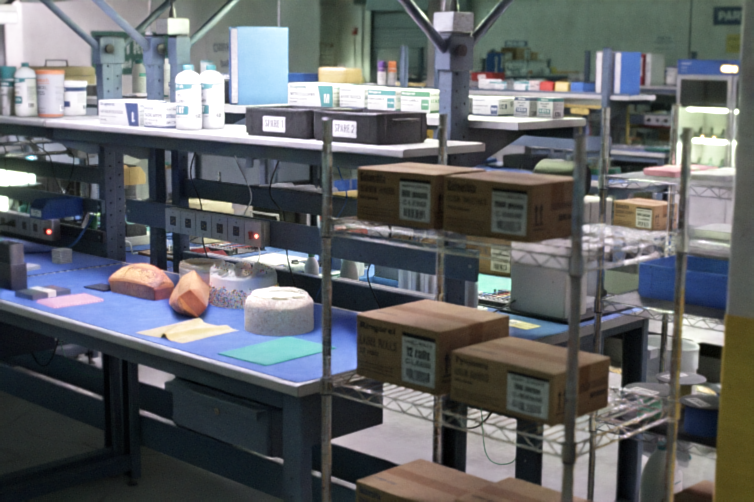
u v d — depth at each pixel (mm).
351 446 5468
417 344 2904
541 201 2655
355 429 3507
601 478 5078
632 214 6067
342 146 3452
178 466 5173
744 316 2634
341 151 3458
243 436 3323
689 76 10449
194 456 4668
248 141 3731
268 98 4662
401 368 2950
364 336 3028
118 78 4937
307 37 15779
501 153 11963
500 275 6681
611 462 5280
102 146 4920
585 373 2719
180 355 3430
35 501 4740
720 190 10367
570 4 20370
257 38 4586
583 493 4901
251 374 3221
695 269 4081
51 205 4886
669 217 4172
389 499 3030
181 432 4709
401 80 9317
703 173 3744
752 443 2651
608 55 8027
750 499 2668
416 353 2909
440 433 3383
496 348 2860
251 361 3312
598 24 20037
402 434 5649
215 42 14668
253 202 4421
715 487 2727
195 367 3450
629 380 4434
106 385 5003
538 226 2658
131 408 4857
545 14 20742
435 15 3639
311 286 4239
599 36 20050
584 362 2736
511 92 8665
